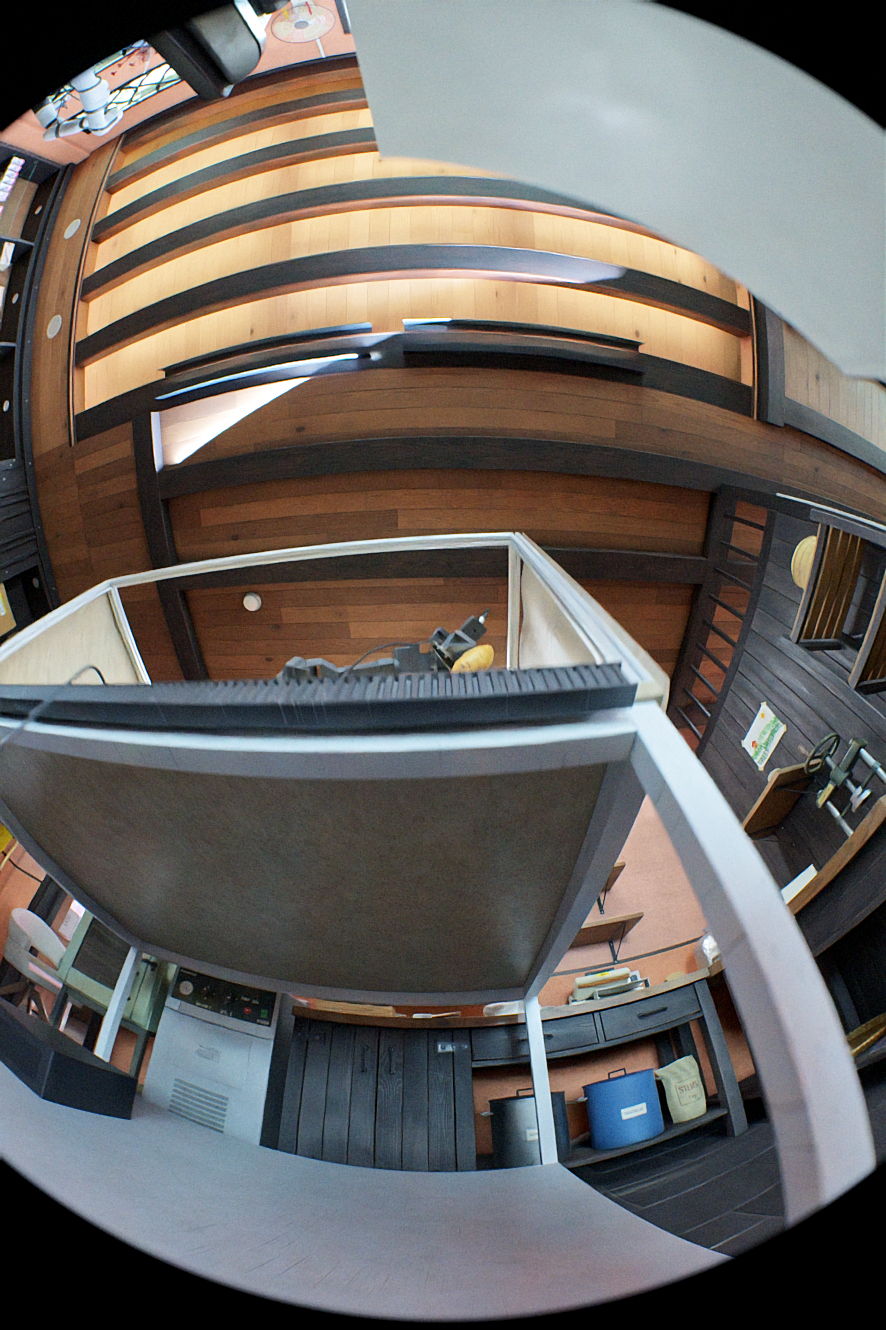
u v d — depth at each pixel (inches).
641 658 18.42
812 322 4.42
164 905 26.07
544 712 13.86
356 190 41.31
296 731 14.52
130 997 29.55
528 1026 30.32
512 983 34.10
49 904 53.05
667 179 2.67
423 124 2.59
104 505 69.62
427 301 64.47
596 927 57.10
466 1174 12.61
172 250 42.23
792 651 39.65
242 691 14.33
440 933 24.98
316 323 65.65
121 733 14.08
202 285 49.13
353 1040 33.79
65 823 20.82
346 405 65.16
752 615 63.88
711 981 39.05
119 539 74.07
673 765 11.58
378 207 46.18
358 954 27.92
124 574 78.36
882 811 18.29
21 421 51.31
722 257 4.26
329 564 77.28
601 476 72.14
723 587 83.32
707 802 9.91
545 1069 24.86
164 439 64.56
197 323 61.50
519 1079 37.82
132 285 51.15
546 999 52.35
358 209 46.08
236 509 73.51
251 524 75.27
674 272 56.25
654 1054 37.13
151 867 22.22
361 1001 34.05
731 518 69.55
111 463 65.10
